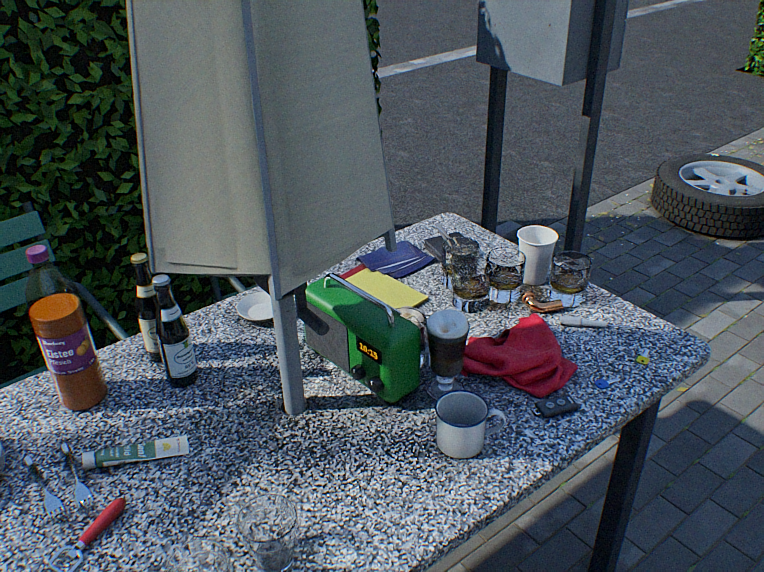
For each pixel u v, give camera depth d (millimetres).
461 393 1195
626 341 1428
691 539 1893
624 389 1305
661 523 1941
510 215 3522
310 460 1175
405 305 1540
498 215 3525
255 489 1124
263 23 785
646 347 1409
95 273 2190
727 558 1839
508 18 2362
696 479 2070
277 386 1335
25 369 2184
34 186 1969
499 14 2387
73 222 2074
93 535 1037
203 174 877
